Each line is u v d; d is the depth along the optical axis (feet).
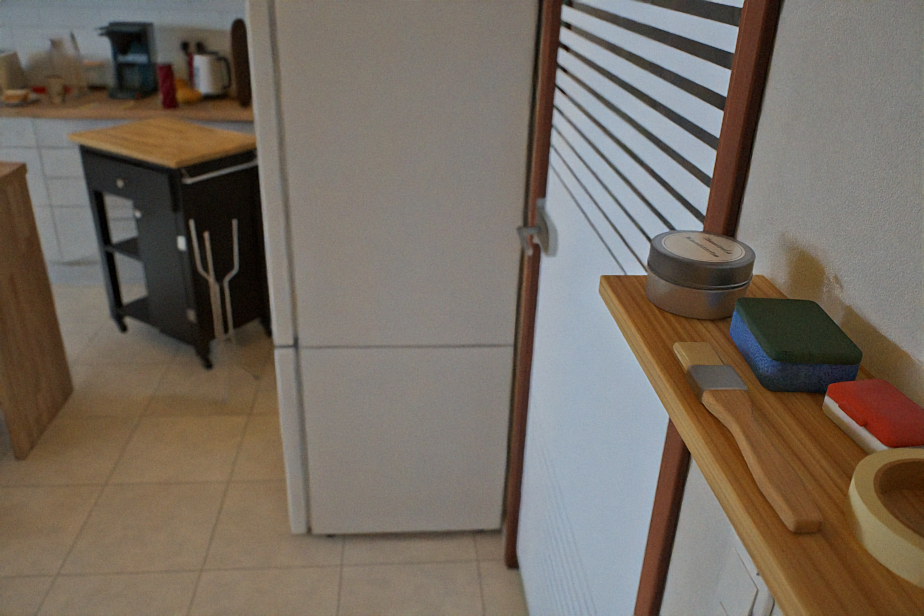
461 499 7.407
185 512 7.851
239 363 10.617
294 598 6.880
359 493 7.271
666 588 3.038
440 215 6.114
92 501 7.951
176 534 7.559
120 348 10.881
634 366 3.569
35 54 12.745
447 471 7.244
